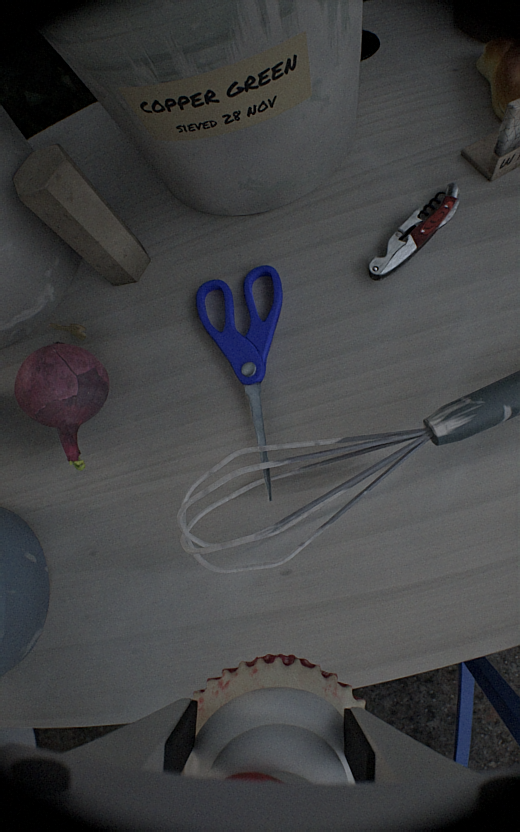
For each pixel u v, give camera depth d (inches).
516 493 10.25
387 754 2.89
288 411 12.24
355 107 12.66
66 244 14.66
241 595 11.23
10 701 11.95
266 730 3.88
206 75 8.60
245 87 9.13
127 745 2.82
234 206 13.83
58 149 10.25
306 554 11.11
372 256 12.87
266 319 12.74
